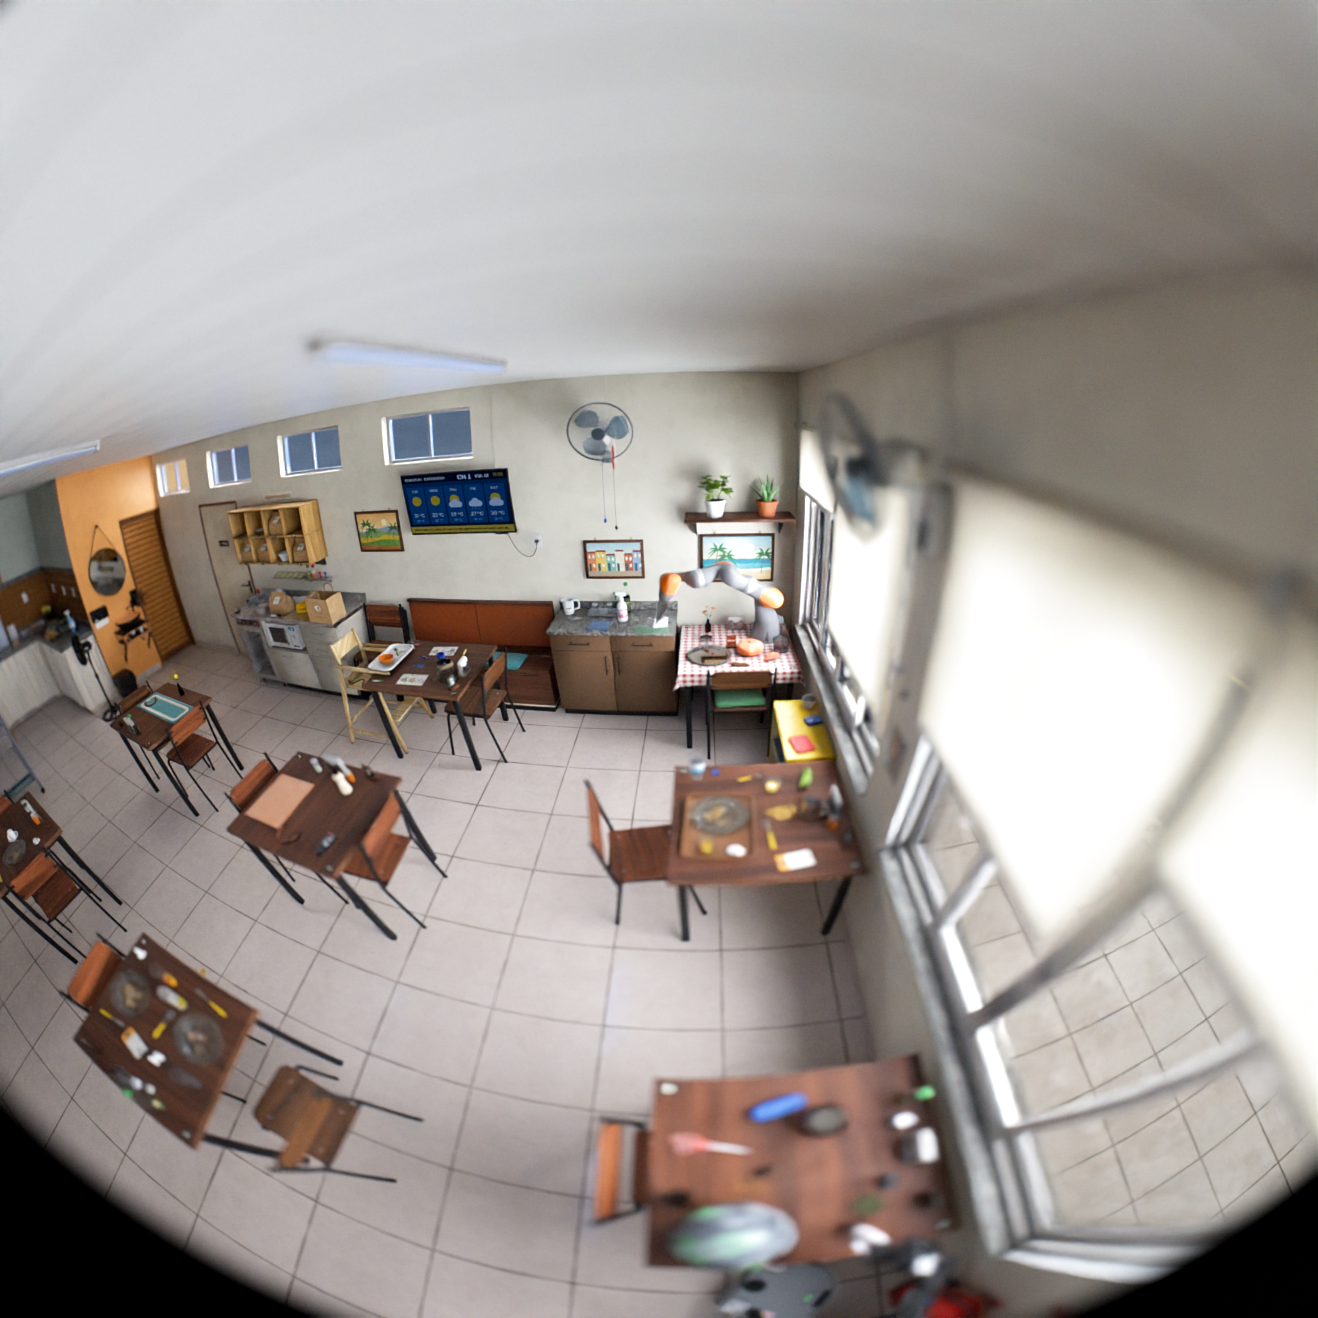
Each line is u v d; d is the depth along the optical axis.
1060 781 0.698
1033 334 0.843
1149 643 0.535
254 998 0.868
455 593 4.127
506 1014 1.335
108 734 2.275
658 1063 1.148
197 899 1.293
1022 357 0.905
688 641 3.815
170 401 1.026
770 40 0.164
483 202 0.400
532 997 1.468
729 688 3.298
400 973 1.424
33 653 2.024
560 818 2.817
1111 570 0.640
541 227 0.508
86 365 0.368
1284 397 0.278
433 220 0.419
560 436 3.715
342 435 3.684
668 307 1.113
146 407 0.957
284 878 1.611
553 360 2.235
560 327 1.311
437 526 3.845
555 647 3.764
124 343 0.389
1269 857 0.196
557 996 1.497
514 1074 0.989
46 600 2.540
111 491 3.023
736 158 0.346
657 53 0.181
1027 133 0.211
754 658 3.532
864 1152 0.392
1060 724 0.739
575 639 3.738
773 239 0.595
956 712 1.186
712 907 2.138
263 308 0.542
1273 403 0.300
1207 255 0.275
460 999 1.366
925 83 0.186
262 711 3.454
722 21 0.147
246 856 1.823
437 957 1.597
